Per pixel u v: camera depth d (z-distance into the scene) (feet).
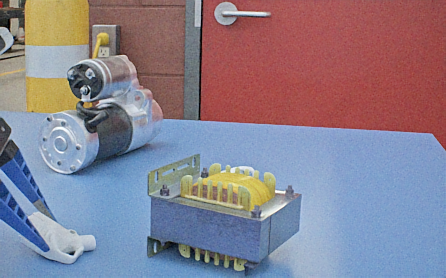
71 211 2.603
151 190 2.116
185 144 3.893
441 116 6.038
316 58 6.093
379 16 5.933
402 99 6.058
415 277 2.037
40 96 5.278
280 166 3.433
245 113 6.290
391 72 6.022
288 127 4.509
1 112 4.815
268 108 6.250
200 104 6.406
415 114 6.069
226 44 6.181
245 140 4.050
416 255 2.225
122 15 6.255
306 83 6.153
